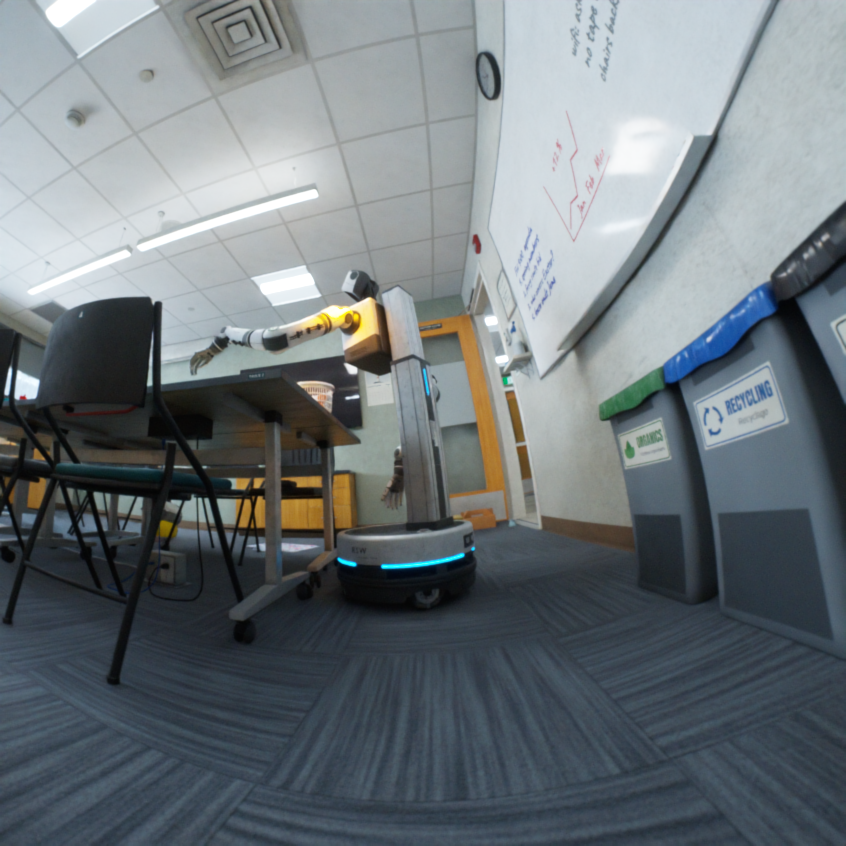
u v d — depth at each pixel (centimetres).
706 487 38.6
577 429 136.0
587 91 76.7
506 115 146.2
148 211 266.3
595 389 117.5
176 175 236.2
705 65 28.7
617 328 97.3
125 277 345.7
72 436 198.5
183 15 136.1
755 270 33.1
